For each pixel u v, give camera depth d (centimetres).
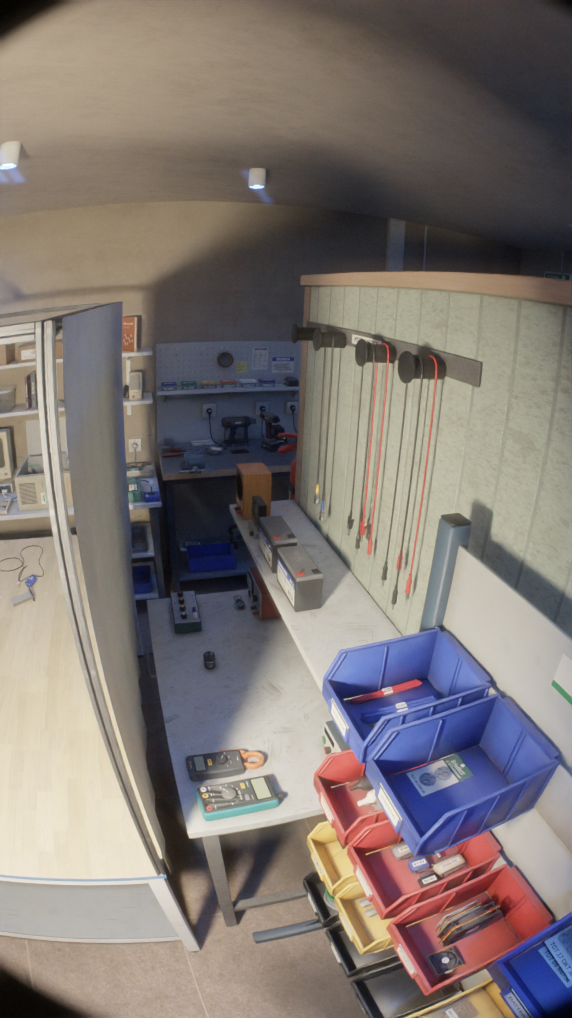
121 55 73.3
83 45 63.5
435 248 342.2
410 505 106.7
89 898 110.0
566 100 81.5
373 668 75.8
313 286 149.0
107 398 117.1
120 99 101.2
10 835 84.2
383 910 56.3
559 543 66.3
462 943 52.4
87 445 70.2
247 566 331.3
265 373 337.0
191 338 313.5
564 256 320.1
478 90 91.0
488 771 61.8
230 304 313.3
